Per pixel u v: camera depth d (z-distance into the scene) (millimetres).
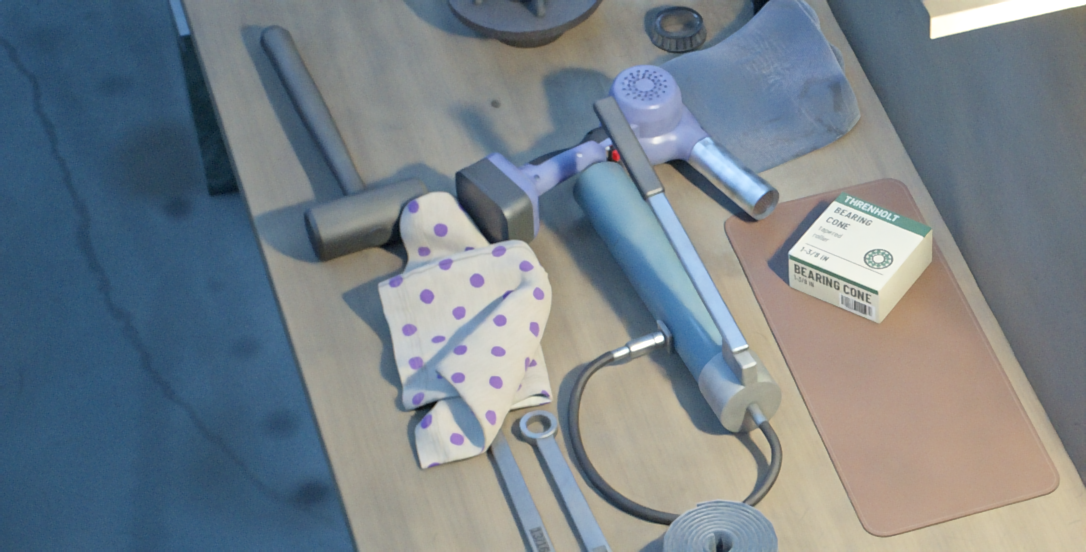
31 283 4285
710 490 2861
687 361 2928
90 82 4571
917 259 3031
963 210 3034
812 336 2995
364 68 3254
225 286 4288
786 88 3202
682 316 2940
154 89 4563
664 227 2918
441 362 2906
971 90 2912
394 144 3175
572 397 2913
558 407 2929
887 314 3017
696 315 2935
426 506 2842
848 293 3000
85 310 4251
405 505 2842
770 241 3083
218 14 3310
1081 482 2876
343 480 2862
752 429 2911
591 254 3070
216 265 4315
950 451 2896
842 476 2872
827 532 2829
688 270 2897
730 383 2873
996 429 2916
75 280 4290
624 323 3006
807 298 3030
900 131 3182
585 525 2820
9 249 4330
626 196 3046
